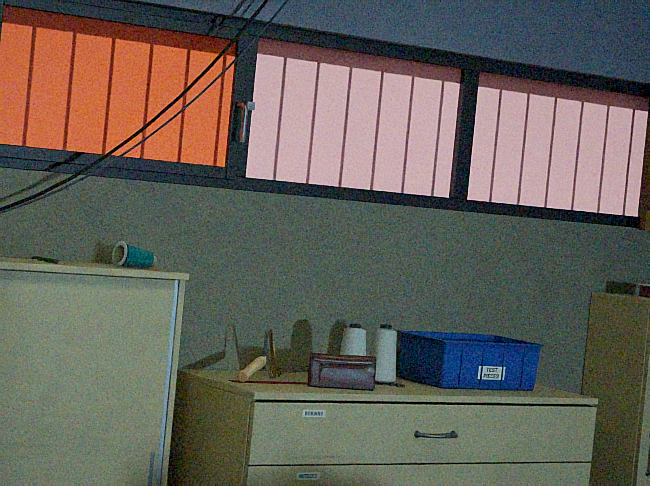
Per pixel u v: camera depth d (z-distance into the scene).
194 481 4.657
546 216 5.611
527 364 5.099
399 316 5.221
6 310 4.310
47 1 4.546
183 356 4.811
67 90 4.613
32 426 4.374
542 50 5.456
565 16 5.499
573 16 5.517
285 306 4.988
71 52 4.611
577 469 5.070
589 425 5.083
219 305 4.863
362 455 4.626
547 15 5.456
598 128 5.742
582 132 5.703
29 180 4.510
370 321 5.162
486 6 5.316
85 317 4.434
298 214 4.988
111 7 4.679
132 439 4.538
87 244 4.618
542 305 5.539
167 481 4.788
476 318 5.390
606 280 5.688
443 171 5.391
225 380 4.624
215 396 4.589
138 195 4.692
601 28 5.589
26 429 4.366
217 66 4.865
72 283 4.406
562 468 5.036
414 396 4.710
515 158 5.551
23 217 4.508
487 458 4.873
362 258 5.128
